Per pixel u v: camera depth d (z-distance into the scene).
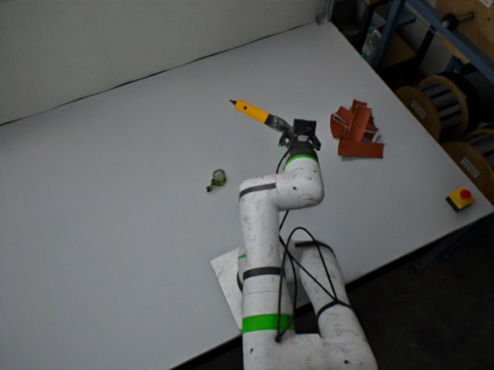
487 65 1.558
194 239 1.550
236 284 1.440
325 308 1.016
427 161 1.711
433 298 2.191
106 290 1.455
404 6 2.064
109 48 1.788
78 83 1.866
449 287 2.219
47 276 1.487
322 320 0.999
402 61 2.855
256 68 2.017
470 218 1.571
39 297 1.447
